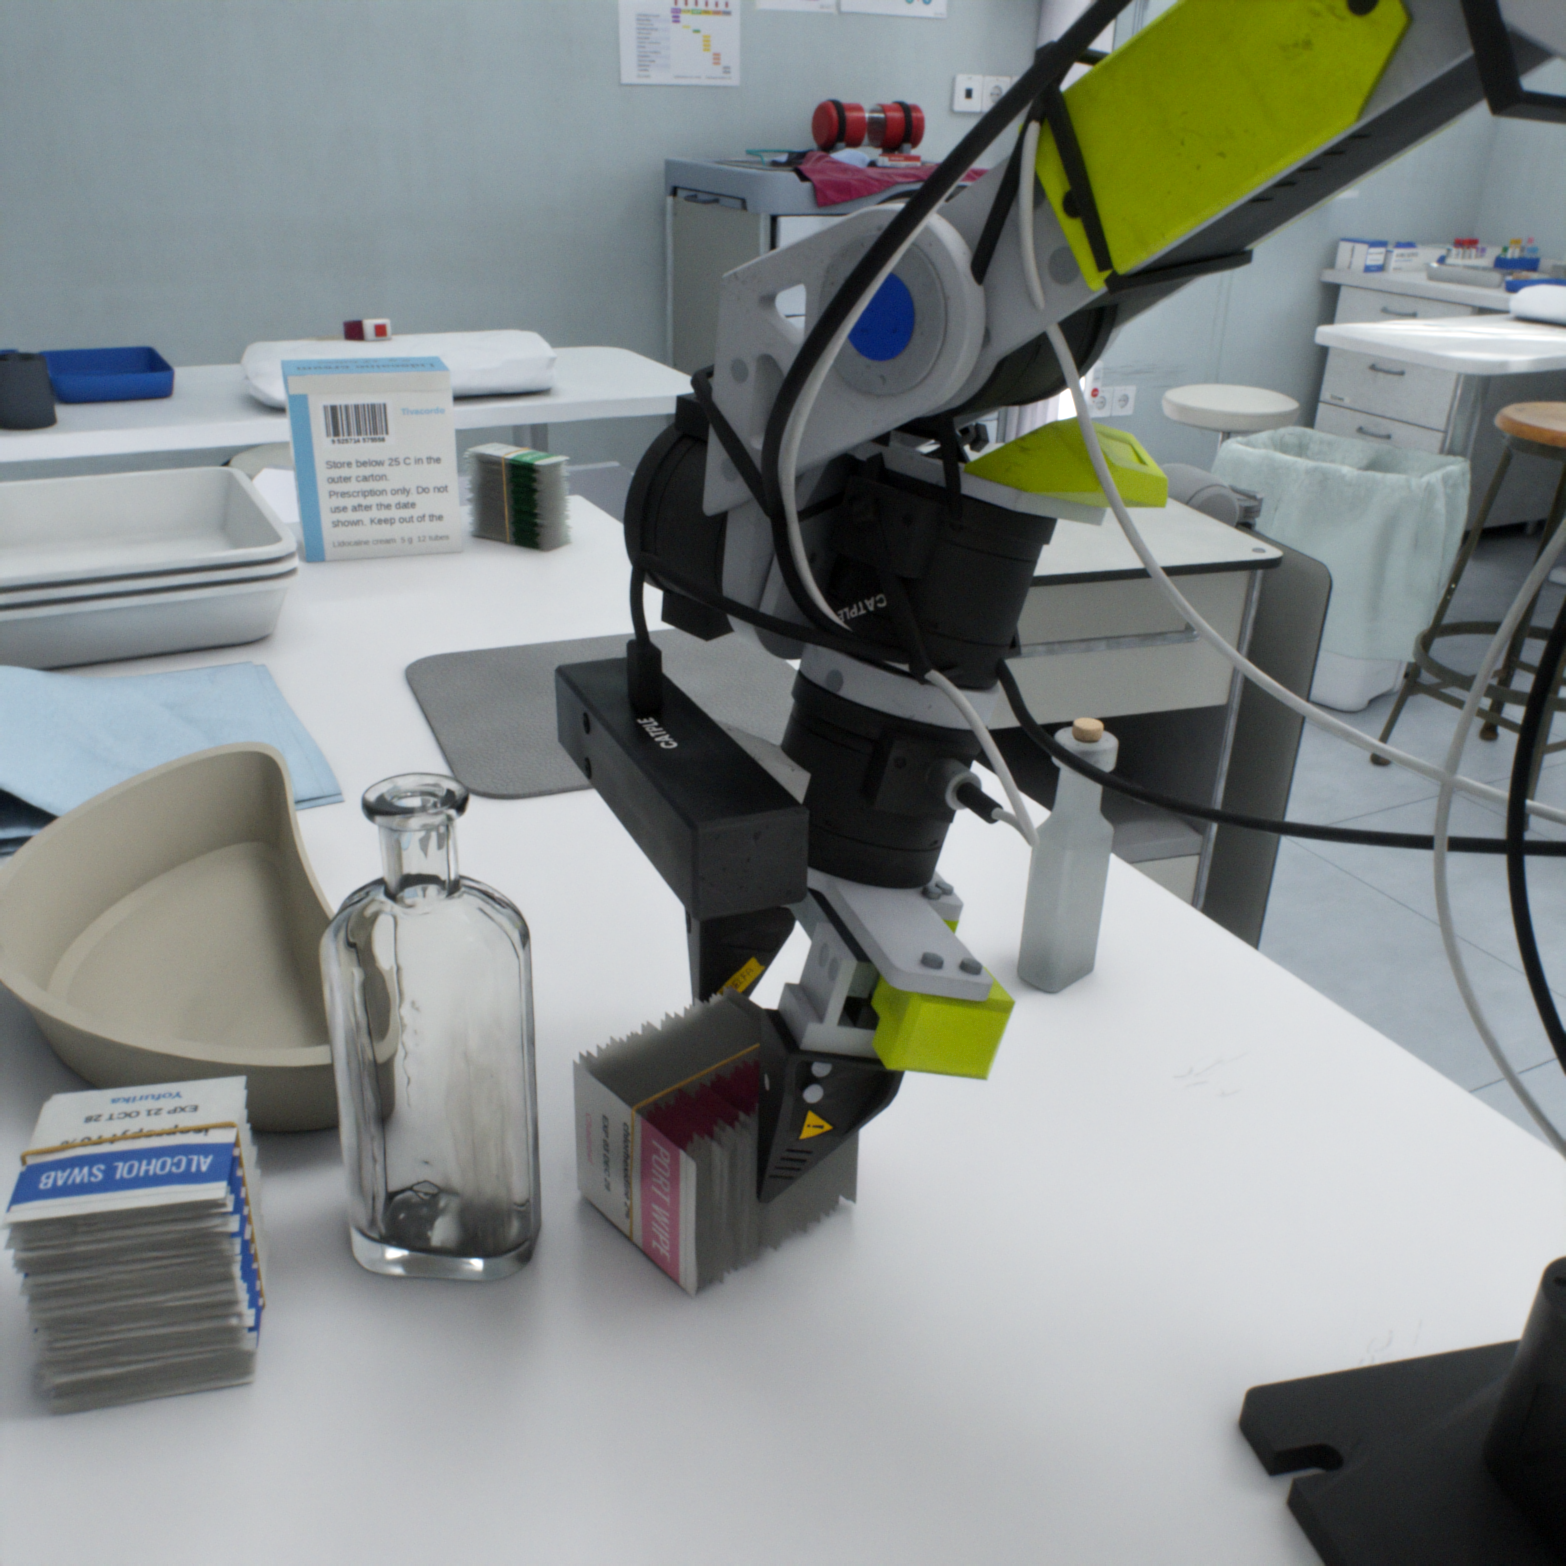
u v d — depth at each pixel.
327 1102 0.473
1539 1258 0.452
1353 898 2.484
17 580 0.797
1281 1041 0.551
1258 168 0.288
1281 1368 0.409
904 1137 0.494
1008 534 0.382
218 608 0.861
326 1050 0.455
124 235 2.959
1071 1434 0.387
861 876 0.407
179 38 2.869
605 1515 0.361
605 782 0.406
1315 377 4.638
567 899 0.629
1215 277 4.293
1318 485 3.093
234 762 0.650
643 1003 0.560
